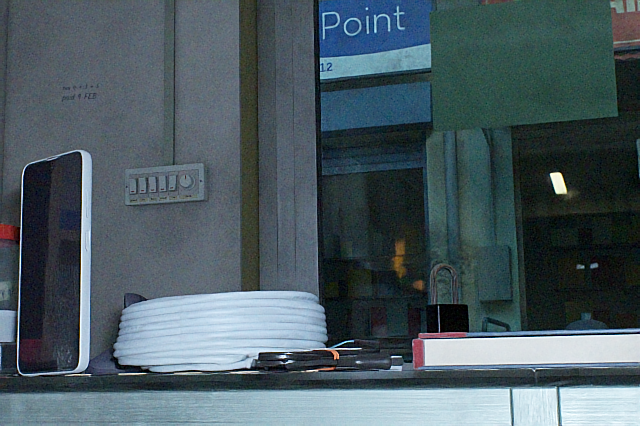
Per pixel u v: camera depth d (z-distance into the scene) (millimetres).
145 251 2400
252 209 2420
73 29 2553
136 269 2400
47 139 2529
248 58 2461
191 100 2422
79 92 2521
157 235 2396
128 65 2489
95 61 2520
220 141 2382
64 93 2534
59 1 2579
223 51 2415
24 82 2575
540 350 575
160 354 742
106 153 2471
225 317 736
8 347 778
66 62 2545
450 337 585
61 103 2532
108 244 2433
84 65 2528
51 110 2538
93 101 2504
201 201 2371
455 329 991
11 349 781
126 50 2497
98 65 2515
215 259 2342
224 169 2368
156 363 748
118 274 2412
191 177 2339
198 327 734
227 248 2336
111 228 2436
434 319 988
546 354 573
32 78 2569
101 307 2413
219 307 739
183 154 2407
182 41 2453
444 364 587
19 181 2536
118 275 2412
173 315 741
